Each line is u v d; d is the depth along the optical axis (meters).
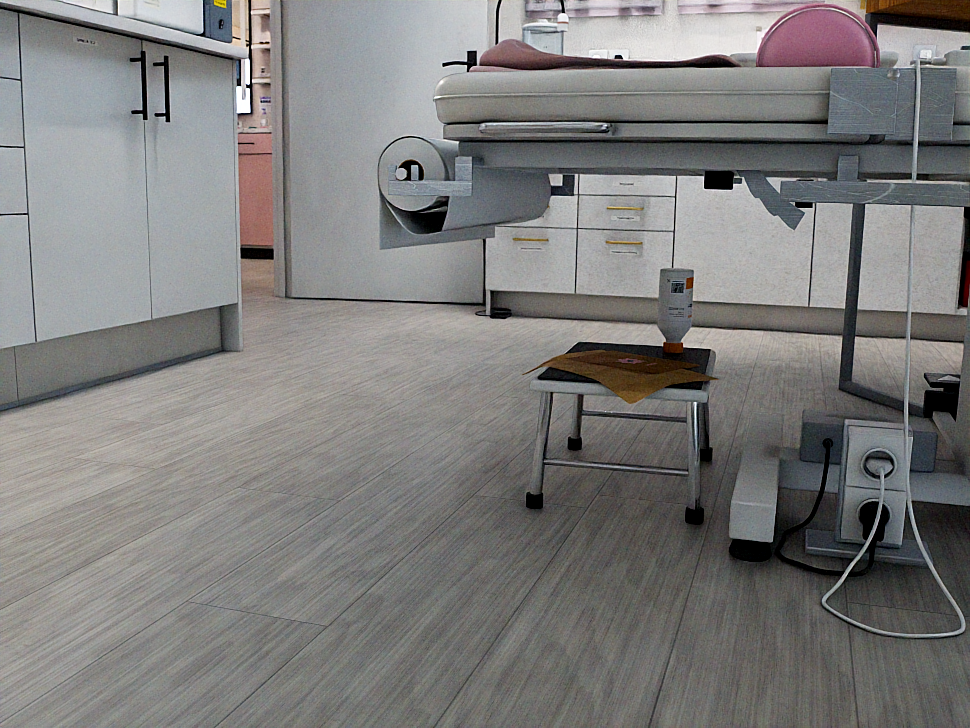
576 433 1.876
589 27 4.036
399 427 2.042
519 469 1.747
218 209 2.781
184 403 2.233
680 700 0.952
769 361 2.919
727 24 3.864
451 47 4.058
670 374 1.521
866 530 1.276
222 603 1.160
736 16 3.849
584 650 1.057
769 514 1.299
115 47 2.307
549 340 3.264
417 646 1.061
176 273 2.613
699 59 1.269
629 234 3.644
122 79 2.342
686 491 1.631
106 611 1.129
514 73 1.257
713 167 1.271
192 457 1.788
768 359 2.955
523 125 1.211
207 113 2.693
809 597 1.202
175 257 2.603
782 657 1.043
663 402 2.324
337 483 1.647
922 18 2.354
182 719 0.901
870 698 0.956
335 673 0.997
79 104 2.207
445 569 1.280
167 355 2.706
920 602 1.187
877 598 1.199
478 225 1.535
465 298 4.236
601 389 1.466
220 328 2.950
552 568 1.289
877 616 1.147
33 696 0.933
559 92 1.233
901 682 0.987
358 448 1.871
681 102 1.190
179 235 2.613
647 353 1.733
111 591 1.186
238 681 0.976
